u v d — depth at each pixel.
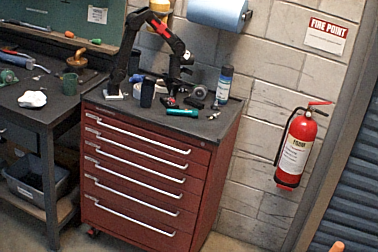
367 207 2.093
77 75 2.018
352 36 1.831
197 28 2.092
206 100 2.074
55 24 2.354
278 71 2.043
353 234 2.174
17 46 2.445
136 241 2.206
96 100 1.884
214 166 1.835
